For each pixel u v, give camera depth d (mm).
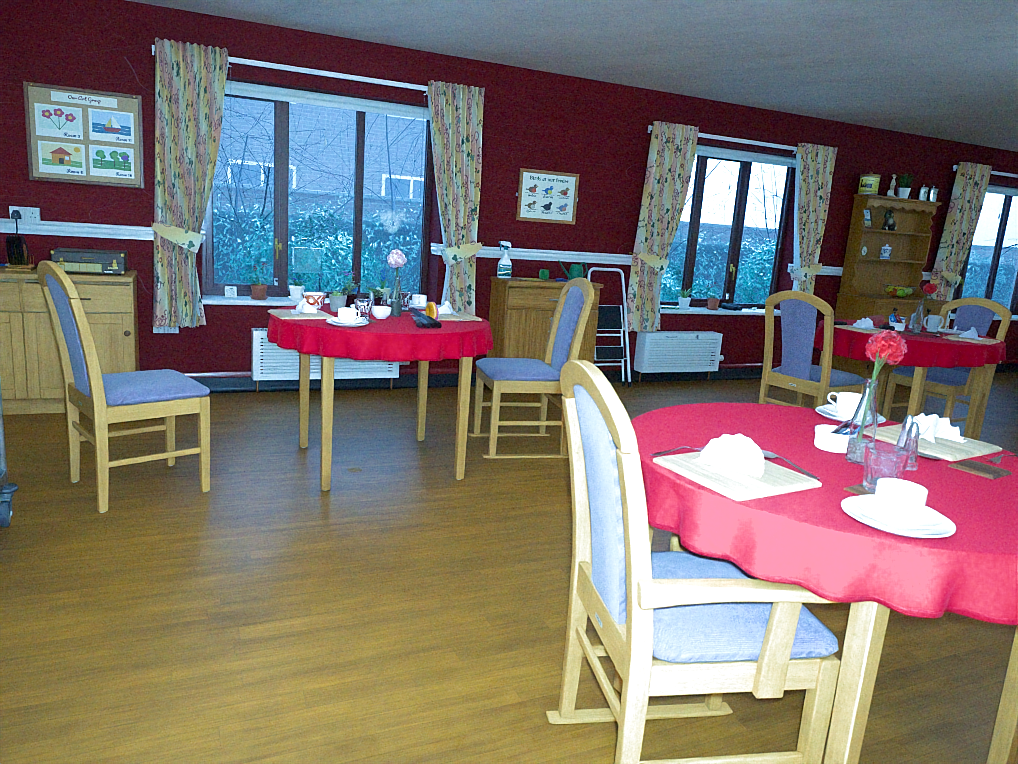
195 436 3968
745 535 1388
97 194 4407
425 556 2757
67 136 4274
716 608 1533
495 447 3951
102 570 2482
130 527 2820
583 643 1754
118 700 1849
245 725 1792
